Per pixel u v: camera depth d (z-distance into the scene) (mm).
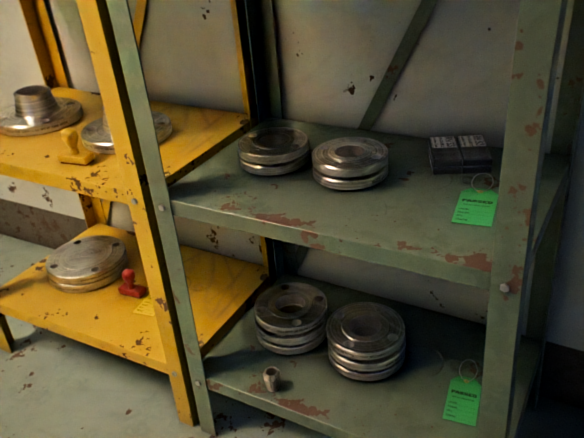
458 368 1221
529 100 683
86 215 1784
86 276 1514
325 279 1506
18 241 2087
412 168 1079
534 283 1220
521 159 718
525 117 693
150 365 1331
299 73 1267
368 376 1195
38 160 1232
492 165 1064
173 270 1133
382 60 1167
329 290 1461
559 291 1217
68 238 1959
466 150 1065
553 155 1077
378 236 905
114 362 1551
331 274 1488
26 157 1249
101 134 1264
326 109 1276
